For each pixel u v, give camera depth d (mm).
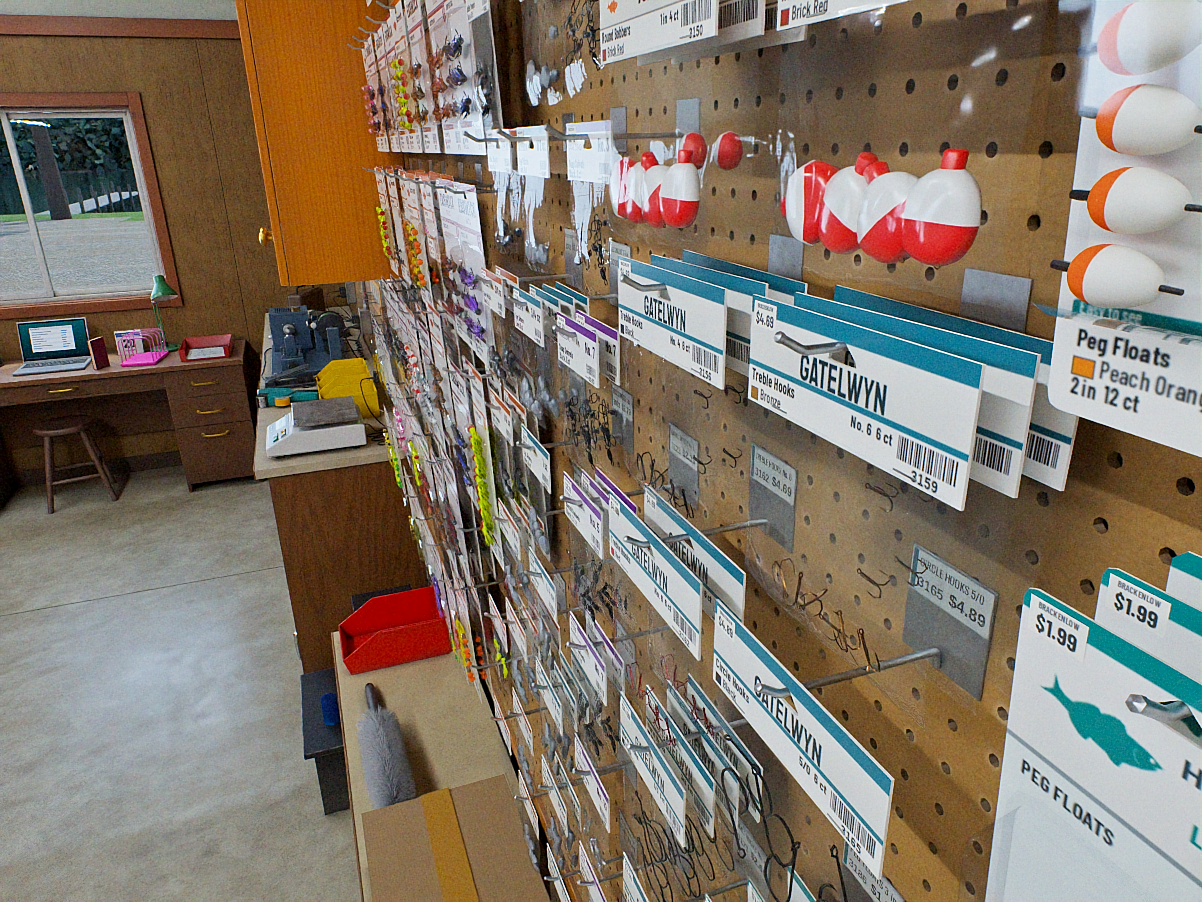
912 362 273
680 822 509
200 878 2209
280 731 2758
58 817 2421
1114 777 210
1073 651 214
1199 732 217
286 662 3128
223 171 4662
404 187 1366
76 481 4890
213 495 4651
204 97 4513
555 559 1053
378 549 2784
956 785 389
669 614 476
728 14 364
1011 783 247
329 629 2817
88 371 4338
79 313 4631
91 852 2298
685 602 451
